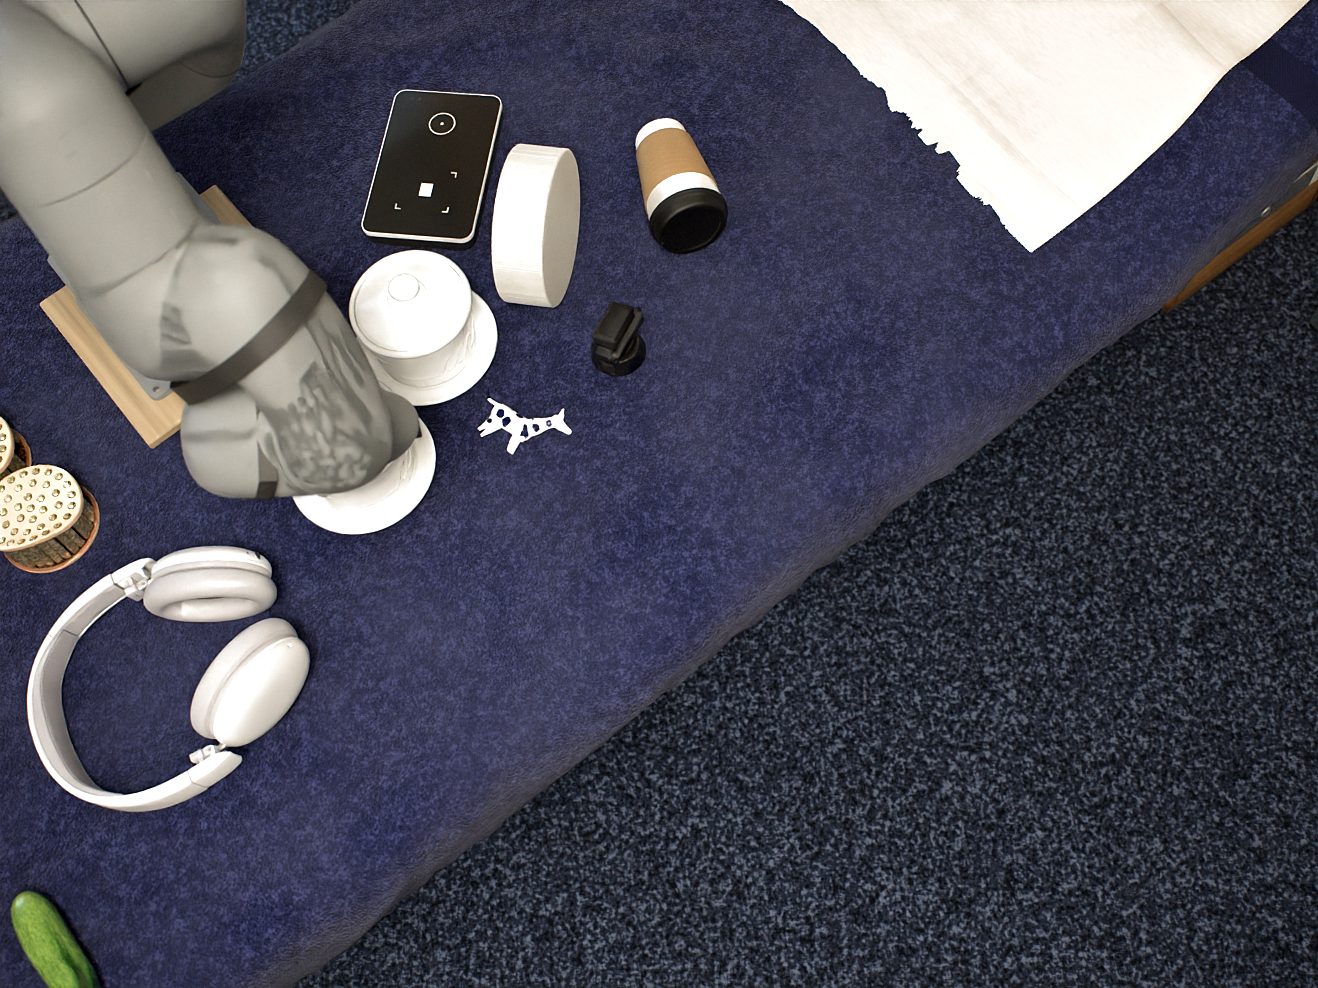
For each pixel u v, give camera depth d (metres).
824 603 1.792
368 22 1.369
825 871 1.658
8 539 1.124
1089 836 1.658
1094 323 1.206
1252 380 1.886
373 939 1.654
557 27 1.347
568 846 1.686
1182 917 1.616
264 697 1.035
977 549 1.810
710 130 1.294
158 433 1.186
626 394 1.189
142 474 1.184
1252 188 1.206
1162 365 1.903
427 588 1.126
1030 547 1.807
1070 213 1.233
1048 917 1.623
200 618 1.108
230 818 1.060
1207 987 1.584
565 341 1.213
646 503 1.143
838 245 1.233
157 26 0.817
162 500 1.172
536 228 1.124
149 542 1.158
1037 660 1.747
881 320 1.204
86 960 1.005
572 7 1.361
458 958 1.640
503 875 1.676
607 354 1.163
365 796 1.062
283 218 1.281
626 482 1.154
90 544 1.158
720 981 1.614
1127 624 1.759
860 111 1.294
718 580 1.117
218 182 1.301
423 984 1.631
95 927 1.033
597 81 1.323
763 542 1.128
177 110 1.027
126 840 1.055
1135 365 1.905
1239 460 1.841
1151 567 1.788
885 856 1.661
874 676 1.750
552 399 1.191
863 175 1.266
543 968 1.631
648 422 1.178
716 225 1.220
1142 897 1.627
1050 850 1.654
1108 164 1.242
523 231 1.126
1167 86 1.232
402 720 1.084
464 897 1.668
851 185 1.262
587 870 1.673
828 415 1.172
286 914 1.033
